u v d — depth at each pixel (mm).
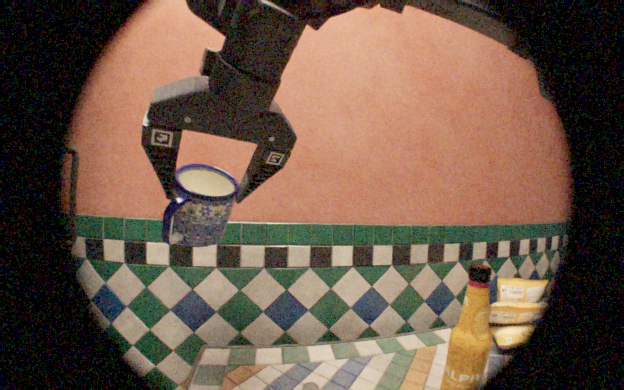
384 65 548
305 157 506
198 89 179
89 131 420
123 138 436
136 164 441
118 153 433
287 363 380
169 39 456
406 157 551
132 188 438
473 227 577
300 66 509
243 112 207
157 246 438
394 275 530
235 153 479
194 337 445
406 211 547
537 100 658
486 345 230
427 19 579
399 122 550
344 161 522
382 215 536
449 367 251
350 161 525
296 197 500
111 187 429
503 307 402
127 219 428
